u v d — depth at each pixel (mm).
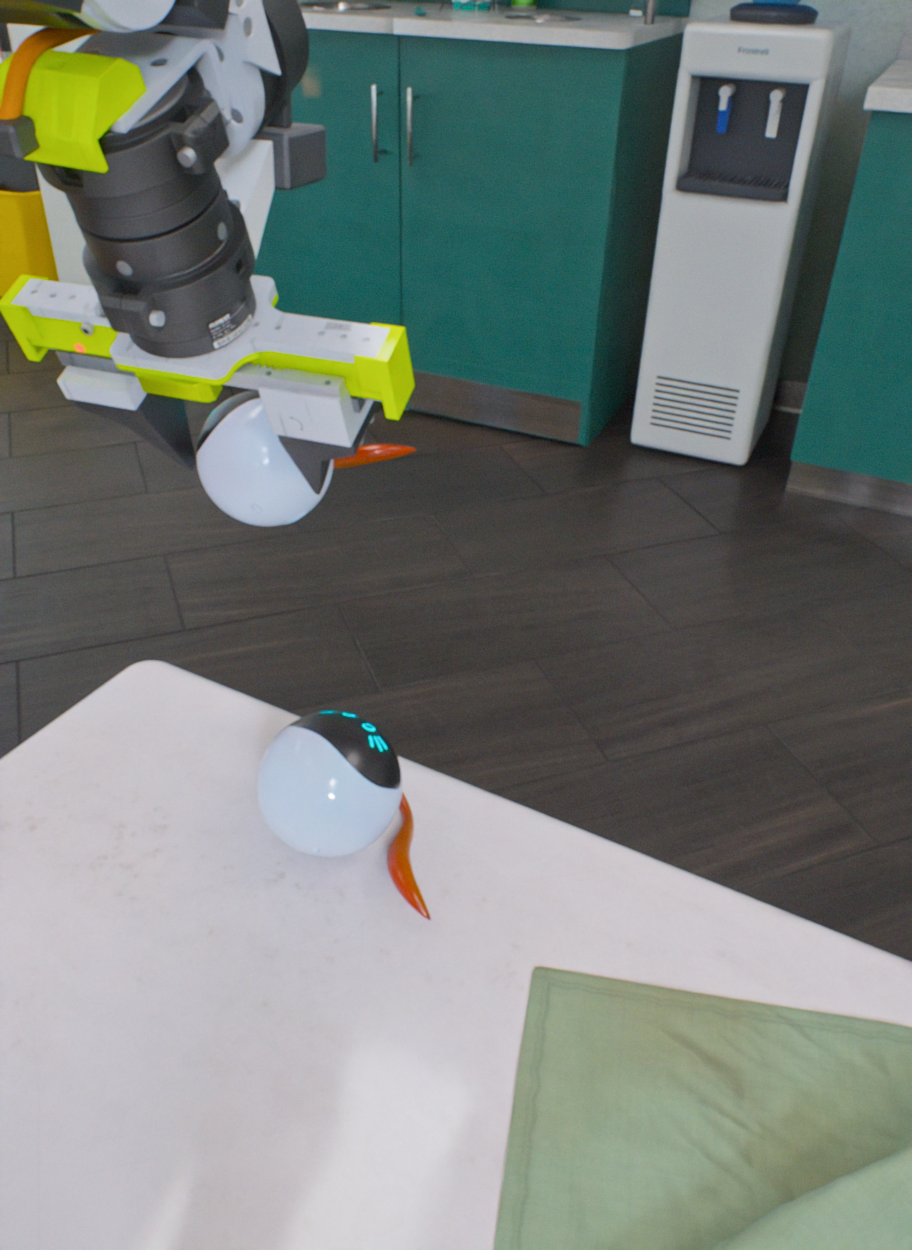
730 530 2346
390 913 469
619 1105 394
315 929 461
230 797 529
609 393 2770
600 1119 390
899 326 2168
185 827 511
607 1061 409
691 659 1930
